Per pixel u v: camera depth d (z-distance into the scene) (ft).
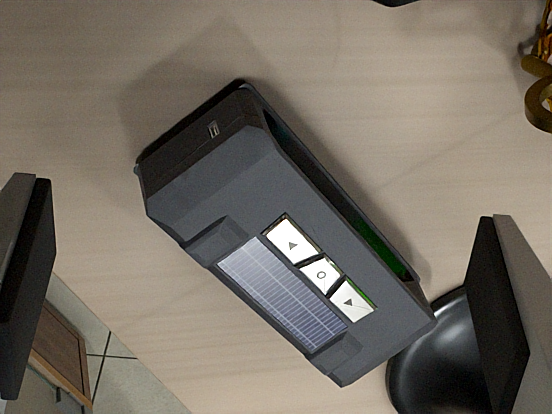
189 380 1.407
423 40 1.170
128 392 5.327
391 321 1.274
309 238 1.151
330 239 1.163
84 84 1.092
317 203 1.126
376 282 1.225
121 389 5.300
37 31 1.043
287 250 1.149
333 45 1.143
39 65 1.066
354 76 1.175
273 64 1.137
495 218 0.515
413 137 1.252
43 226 0.469
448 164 1.293
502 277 0.480
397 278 1.239
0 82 1.066
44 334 4.565
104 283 1.263
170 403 5.461
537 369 0.431
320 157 1.232
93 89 1.098
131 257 1.249
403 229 1.341
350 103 1.196
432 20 1.157
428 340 1.453
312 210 1.130
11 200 0.459
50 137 1.120
